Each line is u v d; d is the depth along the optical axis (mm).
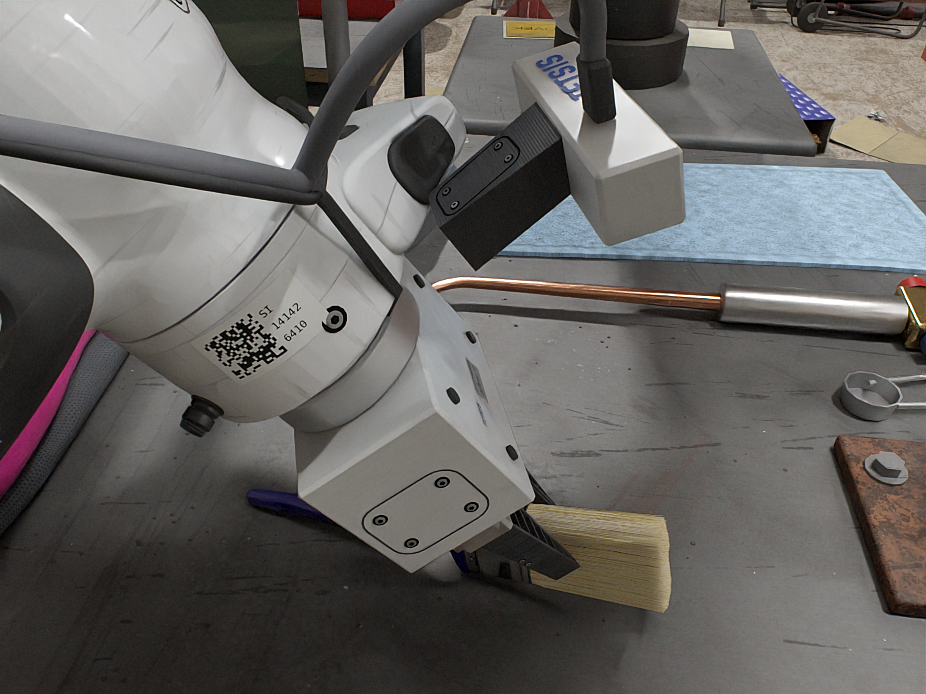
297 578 408
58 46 171
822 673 371
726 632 387
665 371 545
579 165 225
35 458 453
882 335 582
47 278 181
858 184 768
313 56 1054
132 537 426
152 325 214
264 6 1238
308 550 422
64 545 422
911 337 559
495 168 249
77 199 186
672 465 475
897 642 384
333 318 229
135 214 195
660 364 551
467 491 273
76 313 191
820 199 741
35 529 430
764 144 960
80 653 373
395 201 253
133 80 183
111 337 227
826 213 719
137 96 183
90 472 463
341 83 187
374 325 239
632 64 1064
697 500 453
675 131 975
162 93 188
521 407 513
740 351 564
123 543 423
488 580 408
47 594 398
